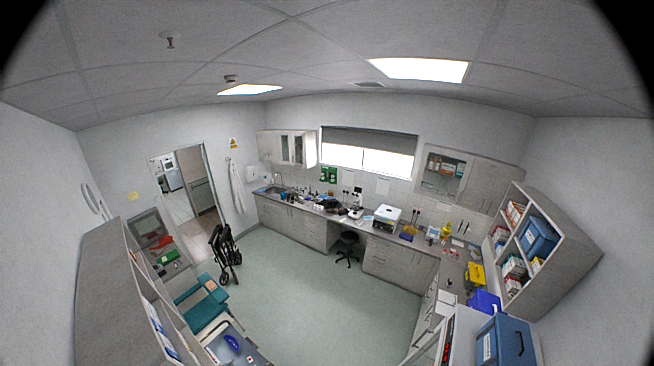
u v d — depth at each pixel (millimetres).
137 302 388
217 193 3055
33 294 178
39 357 122
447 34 396
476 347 672
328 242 3231
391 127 2199
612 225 347
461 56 533
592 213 479
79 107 567
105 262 502
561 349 453
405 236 2308
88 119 883
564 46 183
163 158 5968
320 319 2339
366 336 2116
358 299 2598
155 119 1804
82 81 349
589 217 498
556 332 530
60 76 240
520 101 863
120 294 398
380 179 2663
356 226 2594
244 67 891
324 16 401
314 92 2328
